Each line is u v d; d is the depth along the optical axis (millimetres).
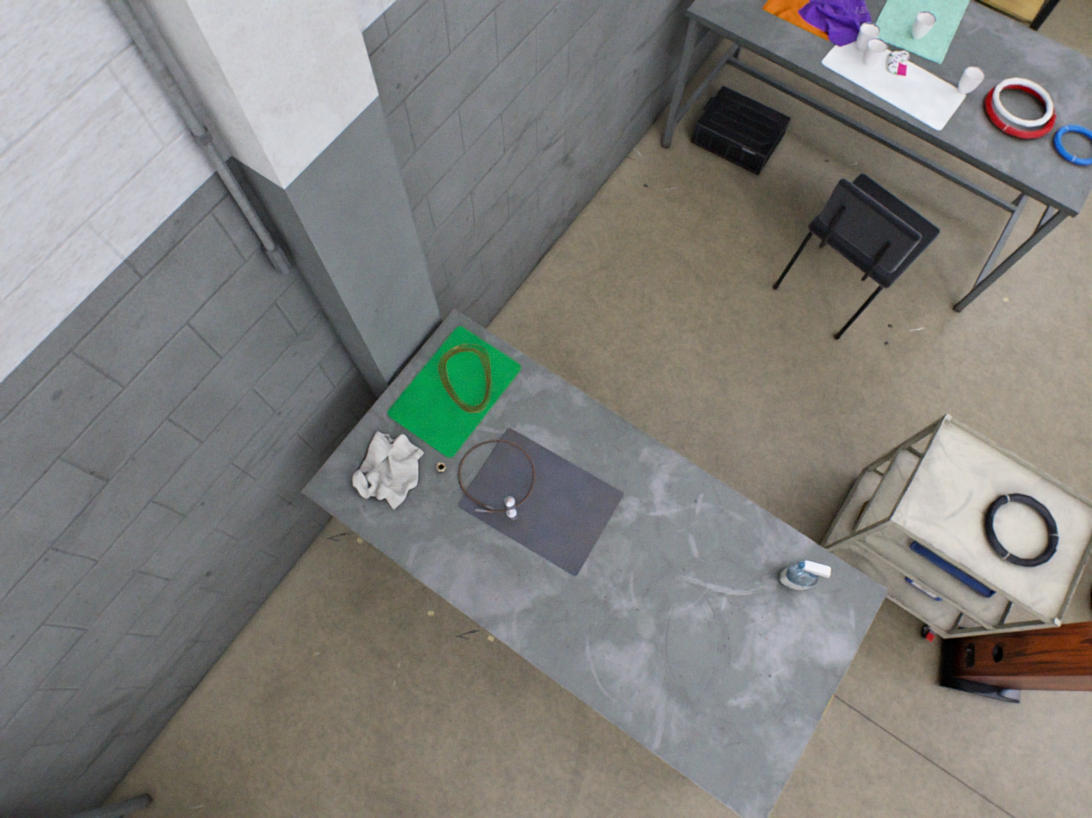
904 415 3287
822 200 3688
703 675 2101
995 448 2421
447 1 1794
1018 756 2796
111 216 1315
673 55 3497
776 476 3186
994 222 3651
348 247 1773
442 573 2198
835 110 3702
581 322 3440
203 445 1984
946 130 2790
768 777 2008
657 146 3798
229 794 2740
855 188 2703
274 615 2972
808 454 3221
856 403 3306
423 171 2160
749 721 2058
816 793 2752
